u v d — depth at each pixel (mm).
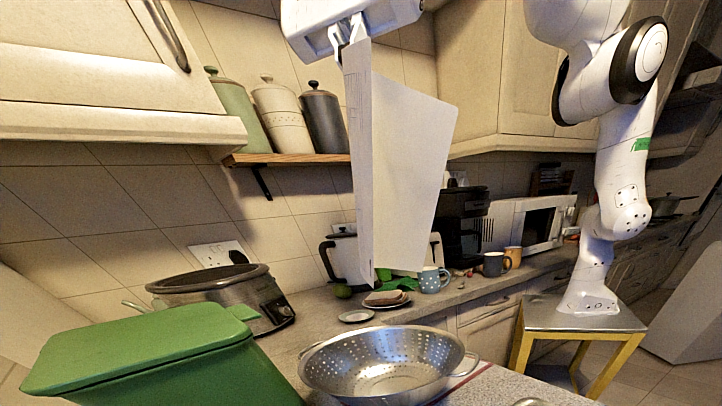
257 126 657
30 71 379
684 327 1638
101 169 612
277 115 668
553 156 1446
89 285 707
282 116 671
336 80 758
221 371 273
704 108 1648
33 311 538
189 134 498
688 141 1771
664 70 1200
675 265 2808
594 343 2141
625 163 600
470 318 1052
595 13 415
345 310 825
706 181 2006
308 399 456
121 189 645
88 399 222
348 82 319
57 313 619
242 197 786
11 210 574
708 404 1486
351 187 944
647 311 2581
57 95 401
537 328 872
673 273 2933
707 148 1903
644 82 462
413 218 532
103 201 640
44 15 366
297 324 755
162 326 291
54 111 406
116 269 719
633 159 594
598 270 815
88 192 619
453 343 396
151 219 703
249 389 306
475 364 331
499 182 1329
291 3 330
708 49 1369
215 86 582
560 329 859
